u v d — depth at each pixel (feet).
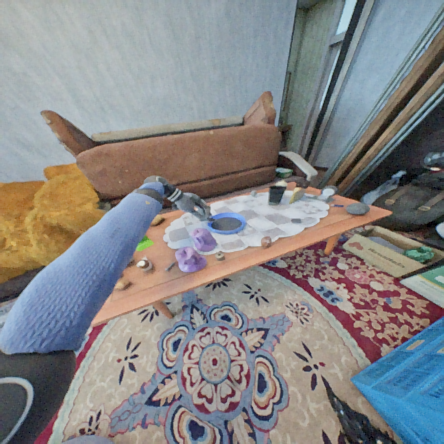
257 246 1.778
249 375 1.825
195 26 3.191
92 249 0.681
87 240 0.717
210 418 1.588
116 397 1.796
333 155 7.173
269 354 1.967
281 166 5.212
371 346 1.920
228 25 3.374
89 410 1.733
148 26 2.952
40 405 0.358
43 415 0.360
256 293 2.684
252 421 1.542
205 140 2.970
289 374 1.794
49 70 2.843
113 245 0.744
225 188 3.899
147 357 2.086
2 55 2.557
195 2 2.980
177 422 1.591
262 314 2.382
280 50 4.079
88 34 2.748
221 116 4.629
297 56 8.526
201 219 1.802
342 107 6.022
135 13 2.794
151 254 1.871
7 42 2.498
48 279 0.540
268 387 1.726
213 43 3.474
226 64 3.825
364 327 2.094
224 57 3.718
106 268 0.665
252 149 3.412
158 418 1.627
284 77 4.587
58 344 0.446
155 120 4.031
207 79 3.879
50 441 1.580
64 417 1.710
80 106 3.315
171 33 3.126
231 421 1.557
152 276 1.578
